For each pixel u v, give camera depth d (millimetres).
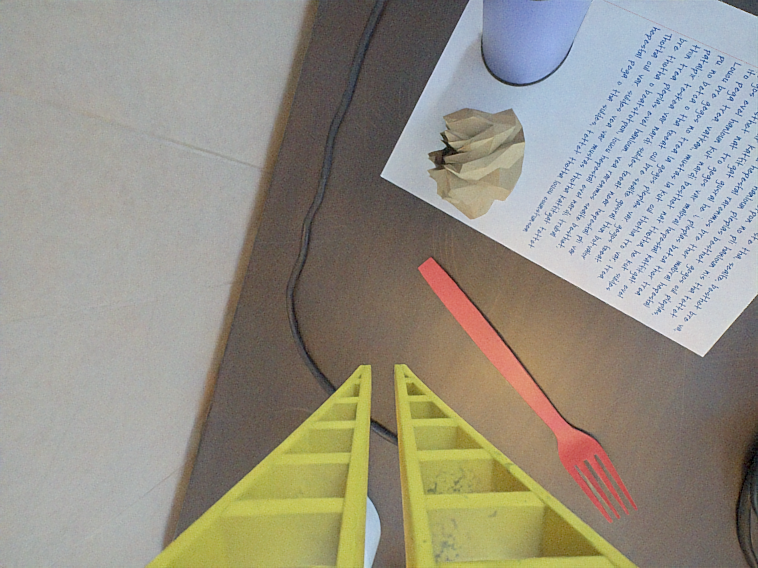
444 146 238
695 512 233
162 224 224
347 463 77
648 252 218
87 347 209
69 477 234
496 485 78
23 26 132
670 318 220
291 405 297
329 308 276
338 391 111
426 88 235
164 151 205
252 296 291
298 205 269
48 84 146
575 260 228
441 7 226
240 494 67
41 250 167
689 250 213
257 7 226
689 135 204
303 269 276
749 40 192
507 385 251
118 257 205
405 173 246
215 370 347
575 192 223
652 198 213
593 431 241
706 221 208
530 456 254
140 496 314
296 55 278
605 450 241
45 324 181
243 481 71
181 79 198
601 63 210
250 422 310
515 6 150
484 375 254
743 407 218
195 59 201
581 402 241
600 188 219
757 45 191
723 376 218
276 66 262
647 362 227
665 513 238
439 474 78
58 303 183
